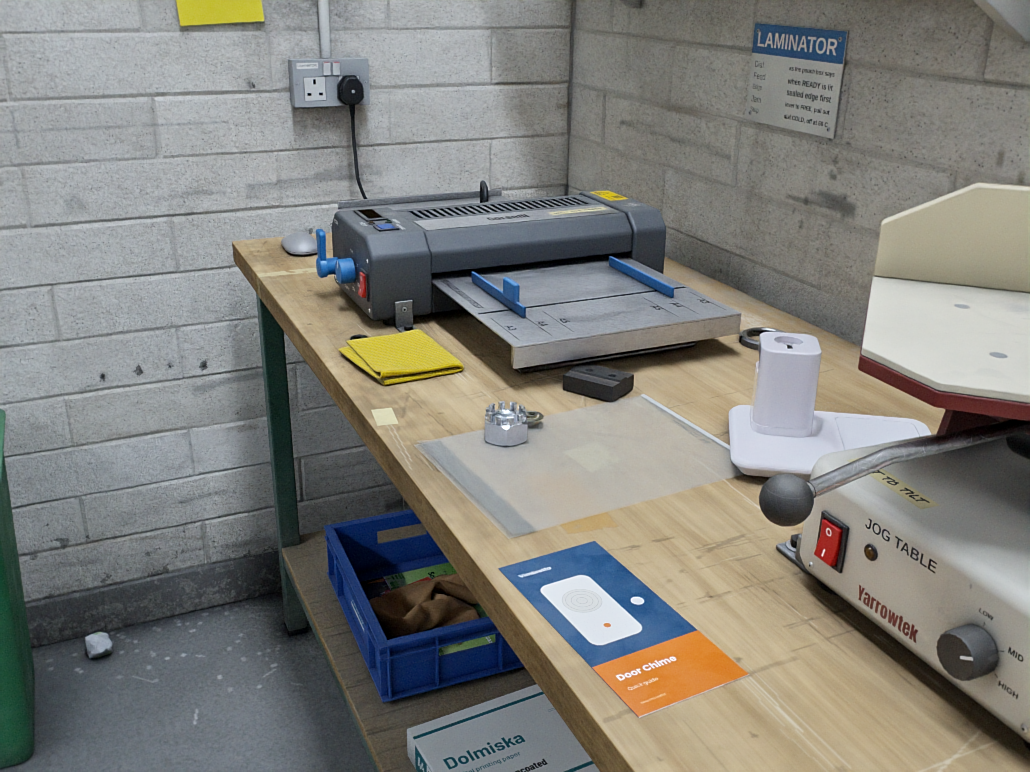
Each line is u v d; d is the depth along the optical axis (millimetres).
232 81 1859
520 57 2077
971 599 678
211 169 1900
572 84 2145
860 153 1413
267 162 1939
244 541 2209
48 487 1985
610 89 2003
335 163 1995
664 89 1829
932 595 710
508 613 822
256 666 2053
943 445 672
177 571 2171
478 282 1410
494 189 1970
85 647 2101
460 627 1627
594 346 1246
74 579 2076
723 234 1731
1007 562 677
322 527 2279
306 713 1927
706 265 1791
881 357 696
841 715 703
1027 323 766
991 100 1205
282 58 1882
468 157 2108
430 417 1153
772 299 1636
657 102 1860
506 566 869
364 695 1651
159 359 1987
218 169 1905
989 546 695
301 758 1819
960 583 685
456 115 2064
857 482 780
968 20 1218
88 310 1897
